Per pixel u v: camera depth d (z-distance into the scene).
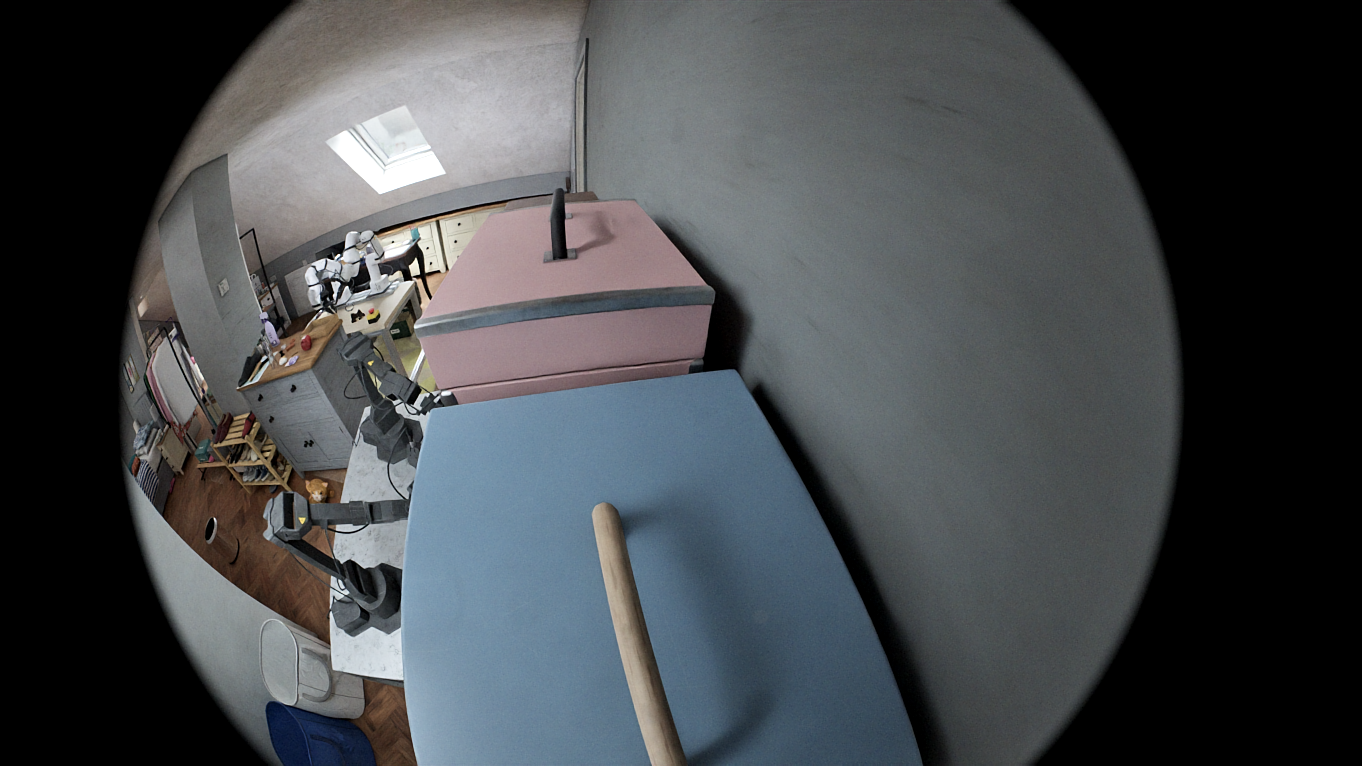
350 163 1.921
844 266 0.148
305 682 0.446
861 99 0.096
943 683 0.076
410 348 2.670
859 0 0.056
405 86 1.353
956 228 0.080
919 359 0.113
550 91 2.037
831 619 0.113
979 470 0.085
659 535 0.145
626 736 0.081
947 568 0.095
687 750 0.076
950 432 0.100
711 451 0.180
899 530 0.127
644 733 0.064
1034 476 0.060
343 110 1.201
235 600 0.402
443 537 0.134
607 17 0.545
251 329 1.132
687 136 0.293
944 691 0.073
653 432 0.188
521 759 0.068
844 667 0.096
